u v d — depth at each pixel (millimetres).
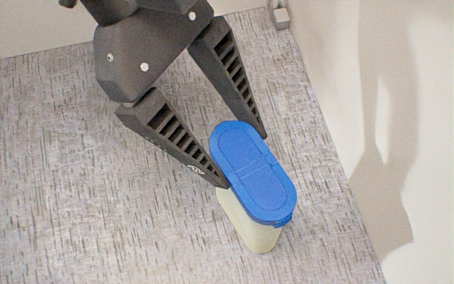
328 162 608
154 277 551
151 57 397
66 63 660
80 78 651
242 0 679
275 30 685
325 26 559
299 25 645
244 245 566
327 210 583
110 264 556
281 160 608
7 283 547
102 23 389
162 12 400
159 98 408
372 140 504
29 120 626
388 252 527
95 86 647
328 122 619
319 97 631
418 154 420
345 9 498
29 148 611
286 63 664
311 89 648
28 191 589
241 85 471
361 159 543
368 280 552
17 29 624
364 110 507
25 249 562
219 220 577
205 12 426
